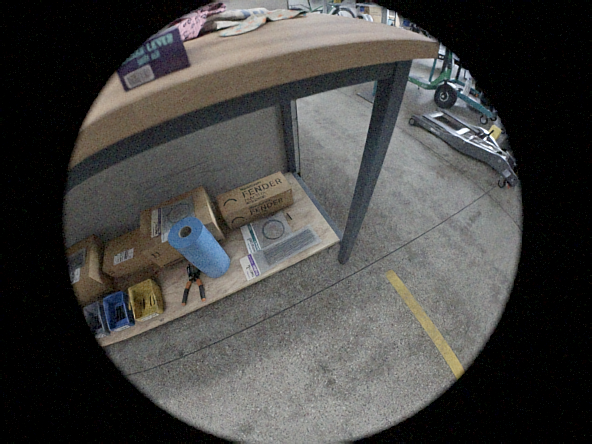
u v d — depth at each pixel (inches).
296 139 42.23
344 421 24.47
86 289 27.92
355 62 8.96
